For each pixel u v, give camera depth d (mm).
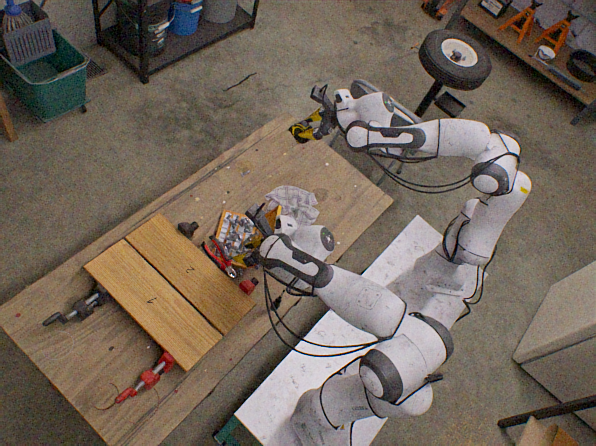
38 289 1426
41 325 1378
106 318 1432
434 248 1844
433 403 2330
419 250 1986
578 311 2254
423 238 2023
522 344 2520
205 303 1458
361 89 2249
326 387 1226
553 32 3908
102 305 1423
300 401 1535
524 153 3448
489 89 3732
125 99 2799
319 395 1215
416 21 3955
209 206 1715
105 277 1423
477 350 2539
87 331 1400
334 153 1994
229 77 3100
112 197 2459
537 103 3793
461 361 2482
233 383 2144
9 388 1924
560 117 3774
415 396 1006
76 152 2540
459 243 1638
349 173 1959
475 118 3512
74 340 1380
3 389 1917
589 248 3126
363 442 1542
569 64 3765
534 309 2768
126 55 2866
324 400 1199
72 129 2606
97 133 2632
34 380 1959
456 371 2447
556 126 3702
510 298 2765
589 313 2144
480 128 1361
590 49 3934
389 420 2235
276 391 1554
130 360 1389
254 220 1350
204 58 3130
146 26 2567
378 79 3463
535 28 3993
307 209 1773
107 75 2856
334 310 1078
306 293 1115
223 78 3082
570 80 3649
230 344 1484
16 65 2388
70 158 2513
